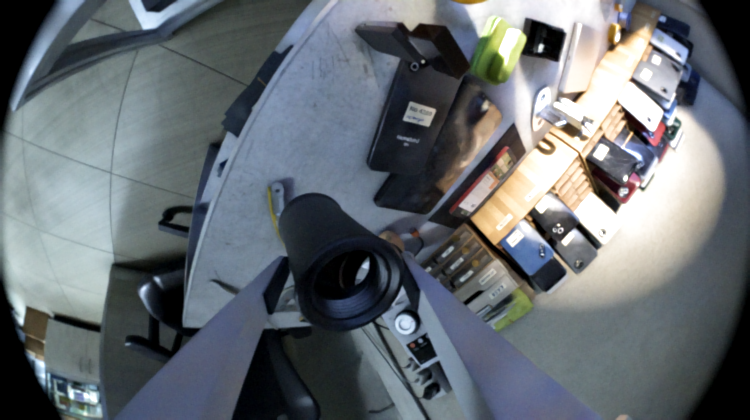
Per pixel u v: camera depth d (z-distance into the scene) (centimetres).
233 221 22.9
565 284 43.6
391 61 18.8
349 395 82.5
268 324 43.9
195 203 53.9
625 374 24.4
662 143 28.2
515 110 31.4
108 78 37.6
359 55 17.3
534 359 42.3
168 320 57.7
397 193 31.0
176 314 60.0
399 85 19.9
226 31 53.8
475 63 21.3
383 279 9.4
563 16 20.8
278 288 8.2
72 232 53.1
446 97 22.2
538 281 43.3
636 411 16.8
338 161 24.3
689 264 20.4
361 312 8.9
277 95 16.7
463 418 47.1
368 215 32.9
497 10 18.0
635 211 34.5
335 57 16.6
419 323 54.5
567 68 28.1
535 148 42.5
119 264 82.0
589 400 27.9
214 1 37.9
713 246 15.1
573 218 35.9
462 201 40.6
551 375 37.7
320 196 13.9
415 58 13.0
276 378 74.0
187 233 84.7
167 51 46.8
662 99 23.4
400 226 38.8
